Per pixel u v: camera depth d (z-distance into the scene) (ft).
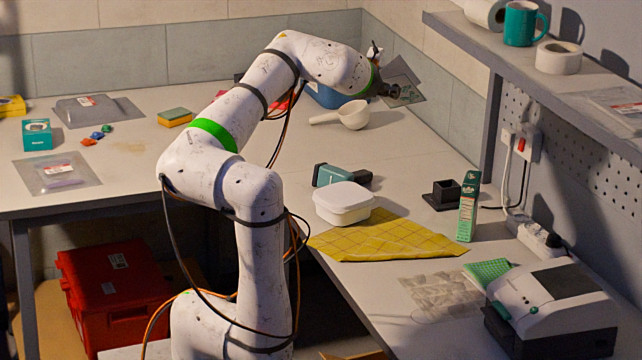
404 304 8.503
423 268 9.013
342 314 13.680
